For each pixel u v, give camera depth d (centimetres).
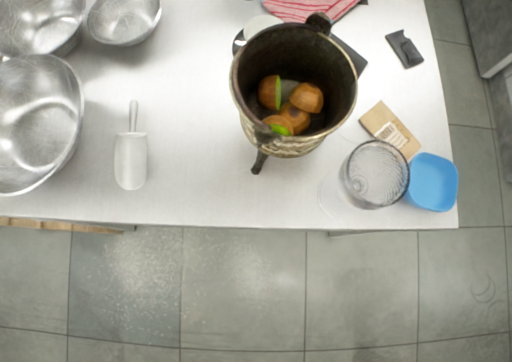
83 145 53.0
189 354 124.2
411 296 133.0
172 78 56.2
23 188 45.4
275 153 46.1
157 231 133.8
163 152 53.4
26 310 123.1
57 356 120.1
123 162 51.7
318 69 45.2
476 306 133.0
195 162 53.3
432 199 53.4
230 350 125.4
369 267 134.9
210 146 54.0
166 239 133.3
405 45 59.3
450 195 51.2
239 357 125.0
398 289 133.4
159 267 130.8
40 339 121.0
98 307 125.8
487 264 137.3
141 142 53.1
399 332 129.6
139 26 57.9
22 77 49.9
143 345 123.8
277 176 53.5
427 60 59.9
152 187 52.1
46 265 127.8
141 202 51.5
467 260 137.2
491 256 138.1
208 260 132.5
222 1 60.2
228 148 54.0
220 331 126.8
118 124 54.0
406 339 129.0
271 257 133.9
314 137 36.7
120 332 124.3
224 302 129.3
